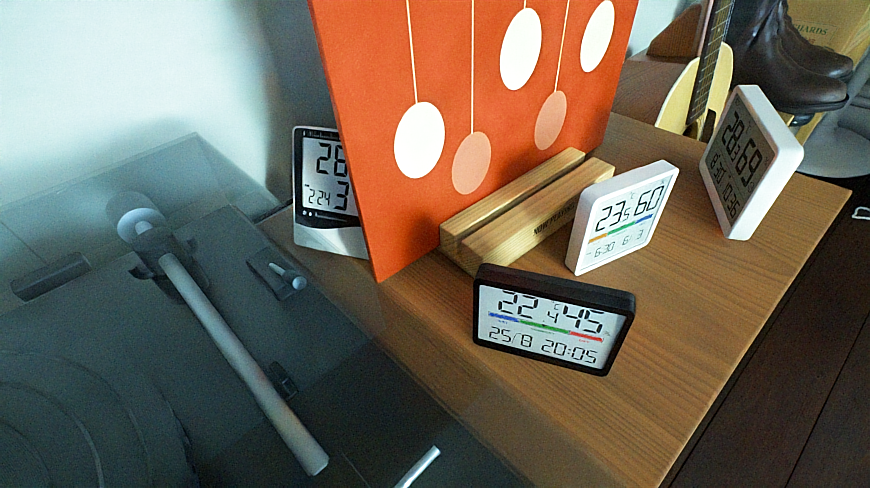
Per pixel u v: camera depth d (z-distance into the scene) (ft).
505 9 0.924
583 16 1.110
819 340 3.214
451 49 0.887
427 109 0.932
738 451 2.694
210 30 1.127
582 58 1.207
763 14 2.587
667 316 1.045
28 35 0.912
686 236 1.239
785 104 2.641
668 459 0.813
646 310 1.062
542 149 1.325
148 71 1.080
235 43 1.183
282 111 1.376
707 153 1.419
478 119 1.058
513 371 0.966
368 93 0.814
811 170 4.592
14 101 0.947
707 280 1.117
